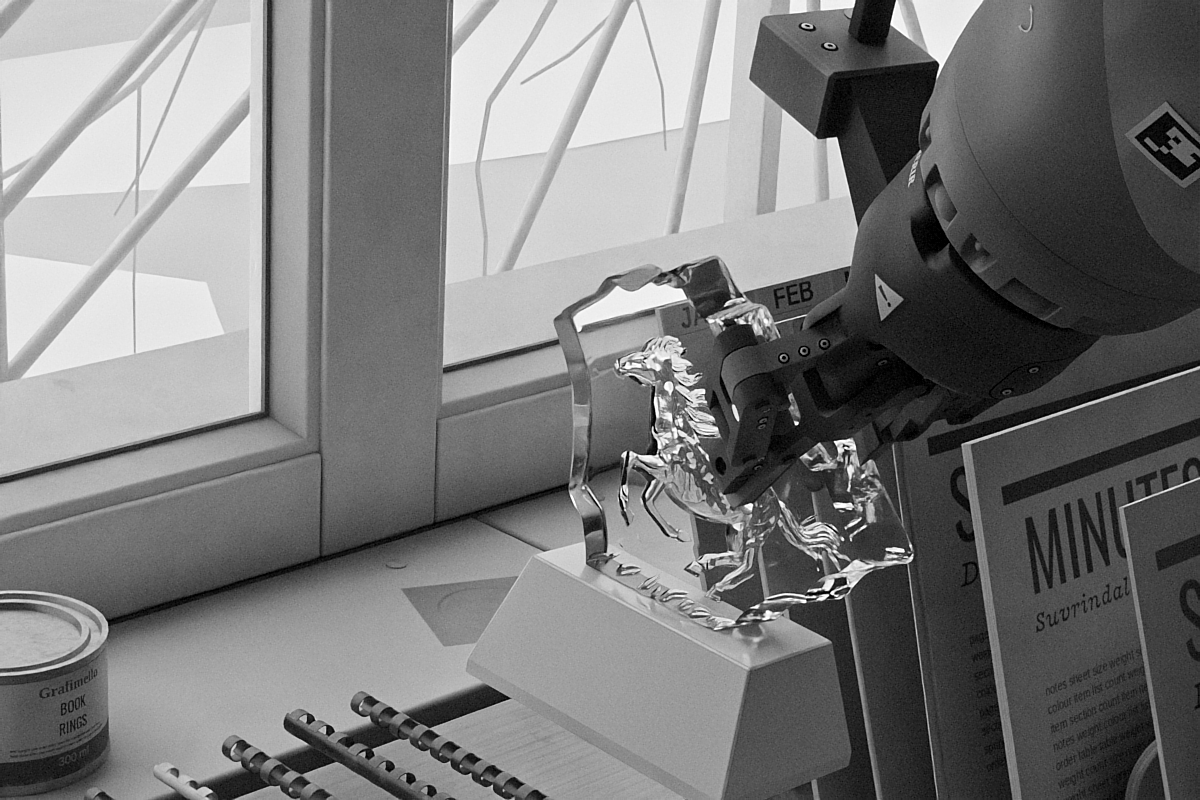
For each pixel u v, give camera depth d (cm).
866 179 80.8
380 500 147.3
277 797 120.0
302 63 136.3
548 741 126.5
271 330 141.9
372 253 141.8
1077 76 64.5
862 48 81.9
